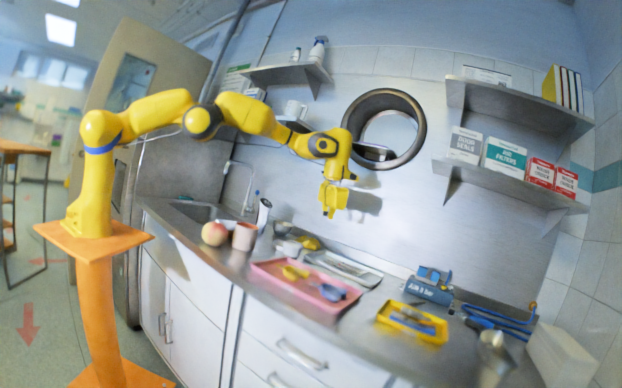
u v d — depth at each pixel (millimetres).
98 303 541
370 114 1173
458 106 827
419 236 927
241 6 1490
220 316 689
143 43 1115
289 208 1247
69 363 604
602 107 421
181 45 1388
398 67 972
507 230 745
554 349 314
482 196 801
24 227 1240
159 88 1405
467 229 829
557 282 613
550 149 639
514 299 709
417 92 931
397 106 1078
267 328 589
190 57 1510
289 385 551
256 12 1540
